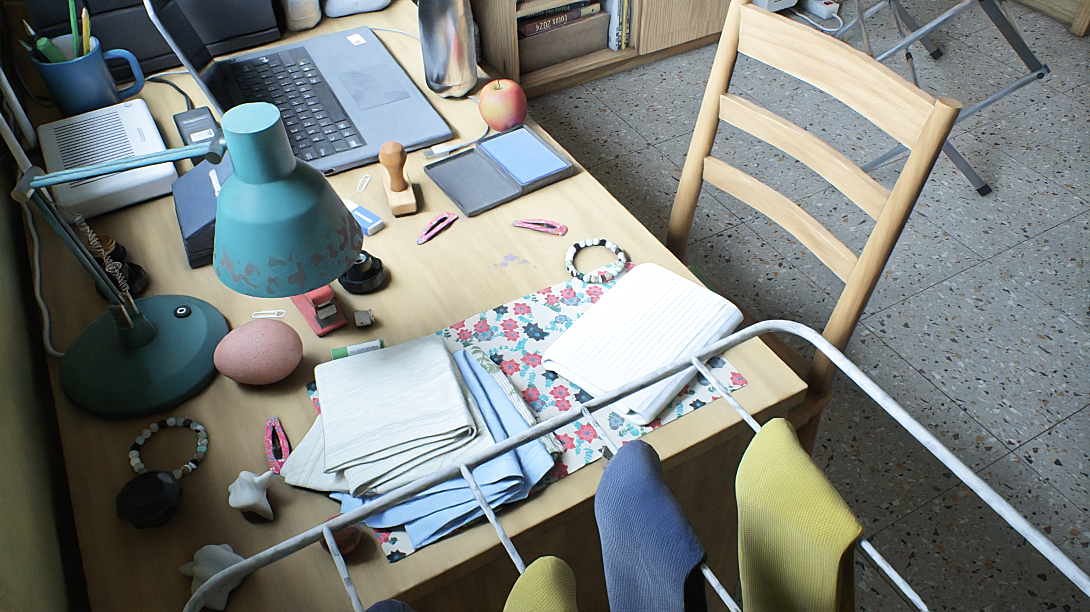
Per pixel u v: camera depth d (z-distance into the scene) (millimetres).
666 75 2603
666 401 728
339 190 975
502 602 716
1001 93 1921
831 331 1046
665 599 475
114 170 633
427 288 852
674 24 2550
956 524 1472
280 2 1220
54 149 987
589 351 757
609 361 749
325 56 1174
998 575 1402
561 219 928
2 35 1268
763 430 505
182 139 1015
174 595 620
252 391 759
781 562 507
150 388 735
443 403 692
